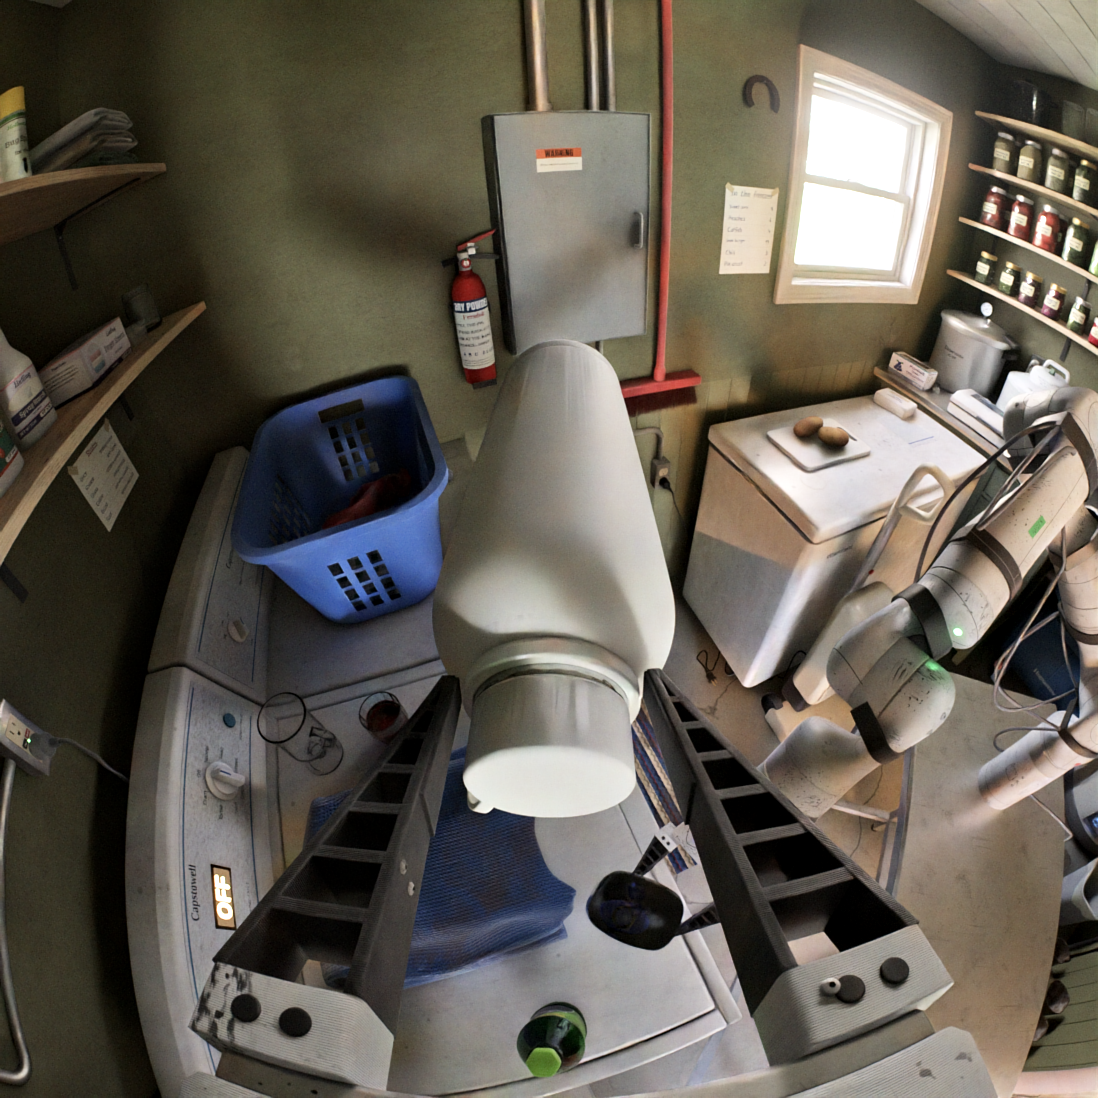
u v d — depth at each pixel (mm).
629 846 565
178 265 711
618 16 656
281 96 577
